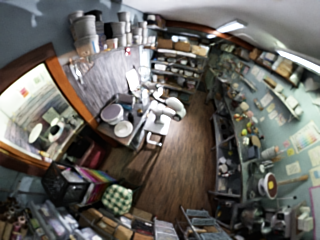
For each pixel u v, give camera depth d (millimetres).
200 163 1530
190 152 1705
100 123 1081
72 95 589
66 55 398
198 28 1398
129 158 1558
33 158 246
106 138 1293
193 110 2616
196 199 1036
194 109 2651
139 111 1139
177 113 900
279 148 493
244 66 1702
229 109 1407
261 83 1089
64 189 260
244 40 1064
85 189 460
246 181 537
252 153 700
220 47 3170
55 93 795
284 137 452
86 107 811
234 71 2281
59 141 675
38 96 521
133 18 873
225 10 400
